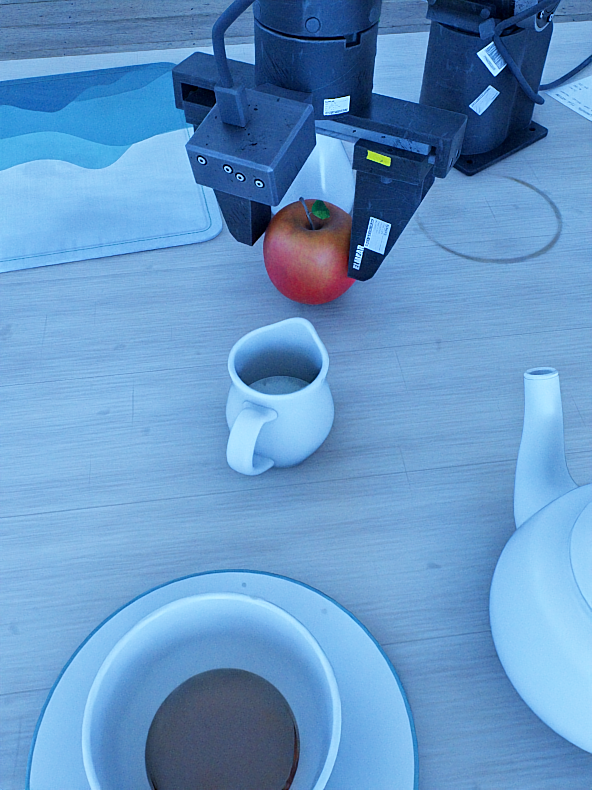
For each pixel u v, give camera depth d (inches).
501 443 15.33
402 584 13.38
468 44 19.27
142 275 18.70
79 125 22.95
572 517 10.65
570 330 17.37
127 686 10.63
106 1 96.80
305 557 13.73
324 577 13.47
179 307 17.96
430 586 13.35
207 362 16.82
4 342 17.26
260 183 12.05
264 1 12.34
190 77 14.64
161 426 15.68
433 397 16.12
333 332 17.39
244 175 12.10
